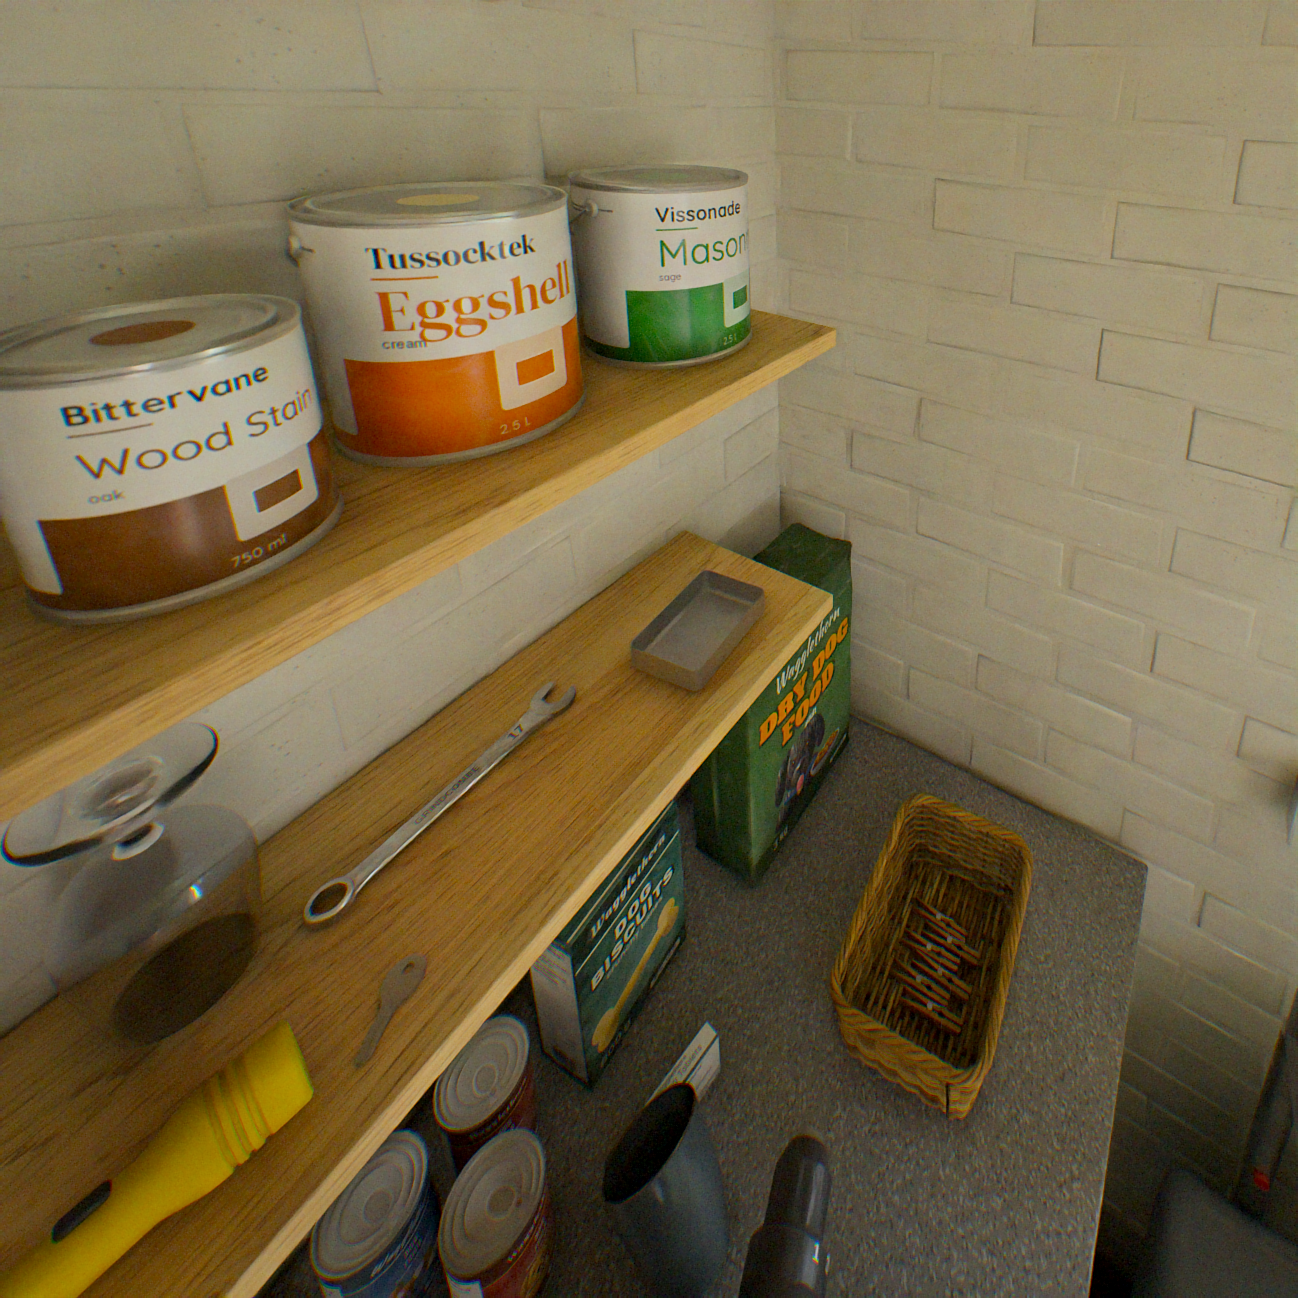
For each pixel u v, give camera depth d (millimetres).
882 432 944
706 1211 554
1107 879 871
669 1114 609
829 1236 590
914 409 909
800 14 848
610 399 508
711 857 867
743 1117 655
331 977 427
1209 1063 935
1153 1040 972
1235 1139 947
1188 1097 965
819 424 990
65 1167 349
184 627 288
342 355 392
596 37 644
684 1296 536
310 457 338
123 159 385
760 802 813
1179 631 809
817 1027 721
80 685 259
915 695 1025
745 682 651
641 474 787
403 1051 396
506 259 411
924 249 846
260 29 427
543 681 641
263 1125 350
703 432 876
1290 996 851
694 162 786
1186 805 856
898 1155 637
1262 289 683
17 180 352
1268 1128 737
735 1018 724
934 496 928
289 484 326
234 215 432
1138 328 749
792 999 742
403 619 567
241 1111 346
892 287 882
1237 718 801
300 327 338
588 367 561
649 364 561
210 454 295
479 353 410
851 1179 622
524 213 416
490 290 407
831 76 848
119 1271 321
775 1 861
